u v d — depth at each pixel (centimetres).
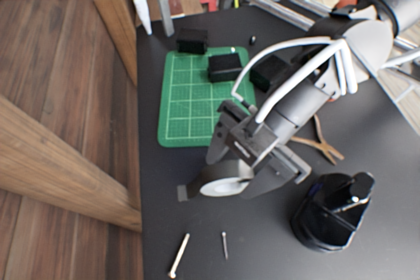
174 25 64.2
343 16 20.9
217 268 34.4
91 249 42.2
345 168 40.9
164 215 38.7
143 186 41.4
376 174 40.1
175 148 44.9
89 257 41.0
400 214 36.7
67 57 45.9
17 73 31.4
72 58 47.9
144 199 40.3
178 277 34.1
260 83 49.2
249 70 49.3
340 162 41.5
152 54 58.7
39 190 27.8
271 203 38.7
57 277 32.1
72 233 37.4
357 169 40.7
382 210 37.1
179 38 54.6
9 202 26.5
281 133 26.2
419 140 42.8
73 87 46.2
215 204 39.1
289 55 55.7
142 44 60.9
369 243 34.9
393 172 40.1
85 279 38.6
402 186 38.8
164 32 62.9
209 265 34.7
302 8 64.8
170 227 37.7
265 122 26.4
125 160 70.7
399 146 42.4
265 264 34.3
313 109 24.6
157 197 40.3
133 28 76.9
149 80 54.2
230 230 37.0
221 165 32.7
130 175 72.3
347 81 21.2
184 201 39.7
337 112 46.9
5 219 25.6
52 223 33.1
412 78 47.4
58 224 34.3
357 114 46.4
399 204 37.4
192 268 34.6
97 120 55.1
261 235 36.3
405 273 32.8
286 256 34.7
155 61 57.3
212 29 62.3
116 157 63.5
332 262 33.9
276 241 35.8
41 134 21.8
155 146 45.3
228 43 59.1
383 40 19.6
